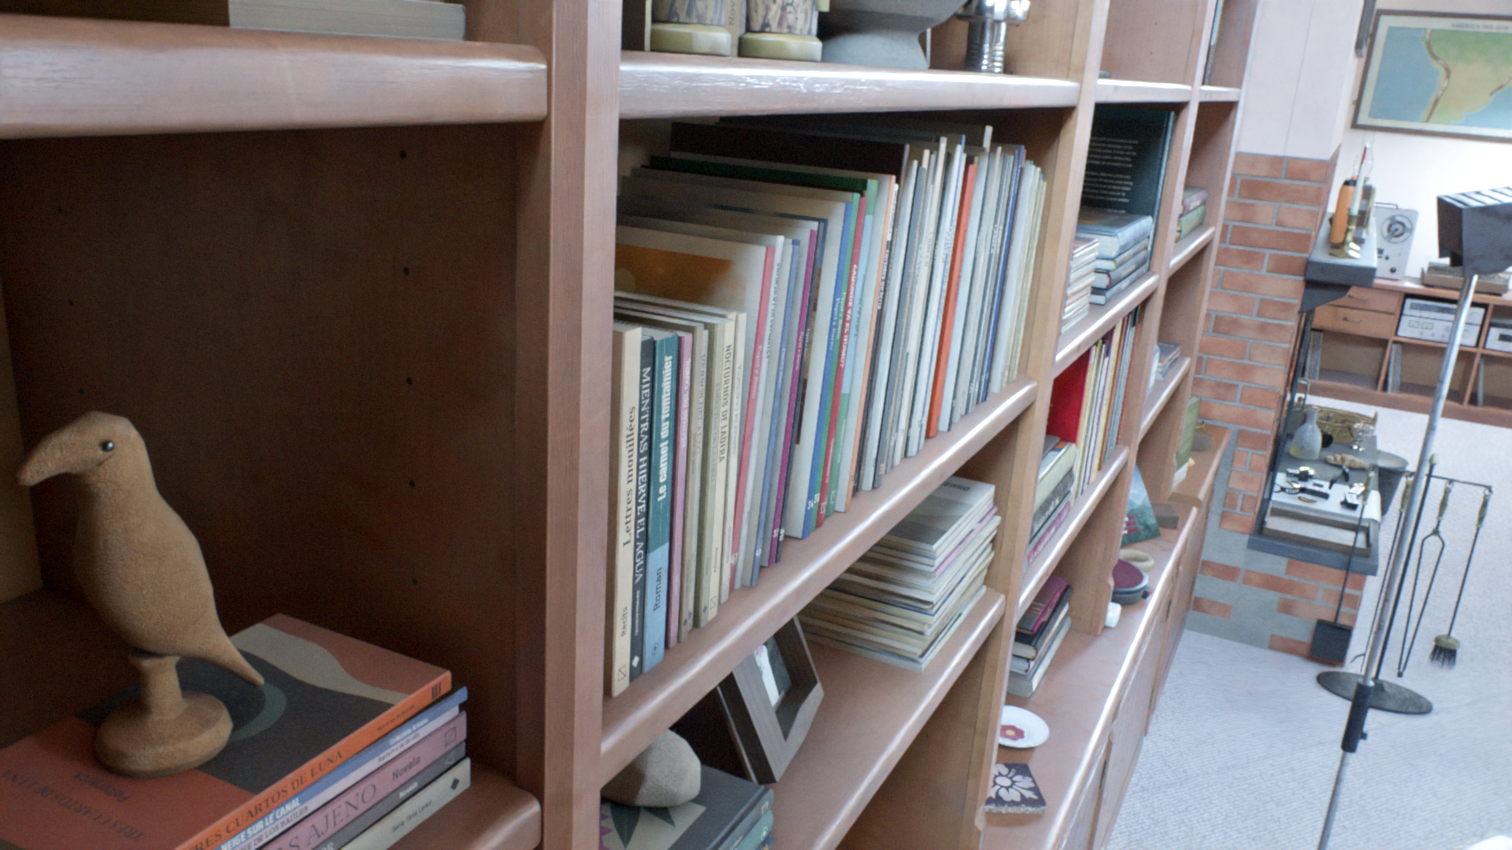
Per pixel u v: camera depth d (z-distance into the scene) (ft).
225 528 2.020
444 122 1.323
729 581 2.503
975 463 4.701
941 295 3.410
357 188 1.685
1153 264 7.038
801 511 2.806
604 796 2.829
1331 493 14.645
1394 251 23.709
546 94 1.469
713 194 2.792
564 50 1.461
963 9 3.836
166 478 2.061
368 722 1.581
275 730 1.548
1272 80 11.847
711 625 2.371
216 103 1.050
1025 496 4.630
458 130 1.576
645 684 2.134
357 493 1.846
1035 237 4.269
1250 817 10.225
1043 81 3.670
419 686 1.677
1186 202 8.426
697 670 2.224
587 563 1.719
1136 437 7.371
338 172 1.694
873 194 2.801
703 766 3.025
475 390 1.678
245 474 1.959
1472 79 23.262
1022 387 4.332
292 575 1.969
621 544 1.999
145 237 1.925
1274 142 11.981
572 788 1.814
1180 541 9.544
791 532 2.826
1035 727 6.580
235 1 1.160
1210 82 9.319
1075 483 6.222
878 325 3.029
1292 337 12.370
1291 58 11.719
